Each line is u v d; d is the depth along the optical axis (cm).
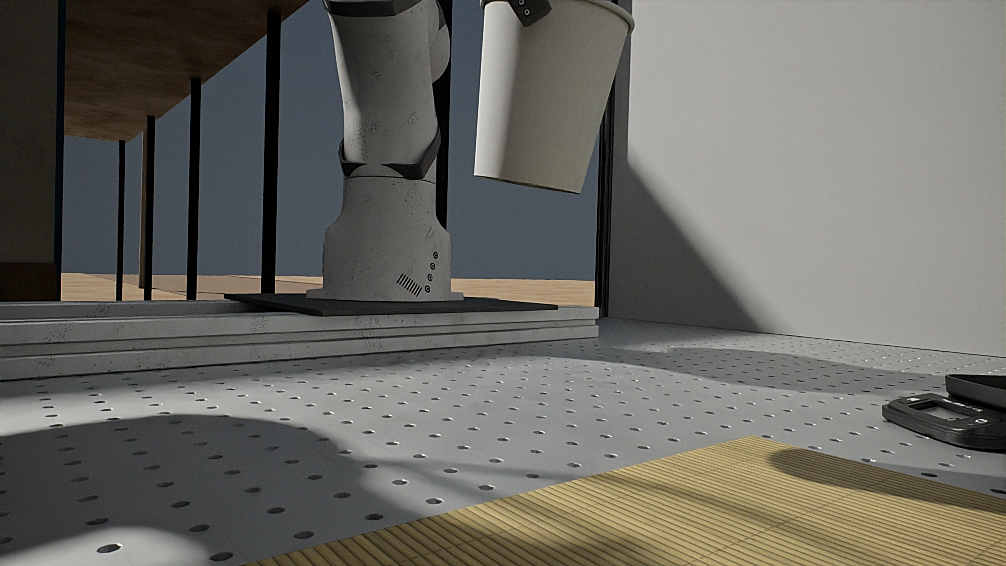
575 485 24.7
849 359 67.6
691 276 105.4
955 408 36.5
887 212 82.8
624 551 19.0
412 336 63.9
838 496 24.3
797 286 91.7
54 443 29.4
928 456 31.3
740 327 98.5
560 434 33.3
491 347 68.9
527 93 29.6
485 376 50.4
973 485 27.1
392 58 67.7
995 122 74.2
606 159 117.8
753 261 97.0
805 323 90.7
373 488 24.5
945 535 21.0
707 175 103.4
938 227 78.4
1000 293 73.6
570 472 27.1
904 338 81.0
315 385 44.8
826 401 44.4
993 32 74.5
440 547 18.9
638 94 114.6
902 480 26.5
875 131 84.0
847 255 86.5
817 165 89.8
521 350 67.1
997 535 21.1
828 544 20.0
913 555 19.4
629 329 95.2
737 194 99.2
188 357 50.5
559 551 18.9
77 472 25.5
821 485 25.6
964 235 76.3
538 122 29.8
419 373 51.0
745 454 29.6
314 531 20.5
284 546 19.4
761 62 96.5
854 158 86.0
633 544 19.5
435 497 23.8
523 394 43.7
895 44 82.4
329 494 23.8
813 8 90.6
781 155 93.8
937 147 78.6
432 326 65.5
